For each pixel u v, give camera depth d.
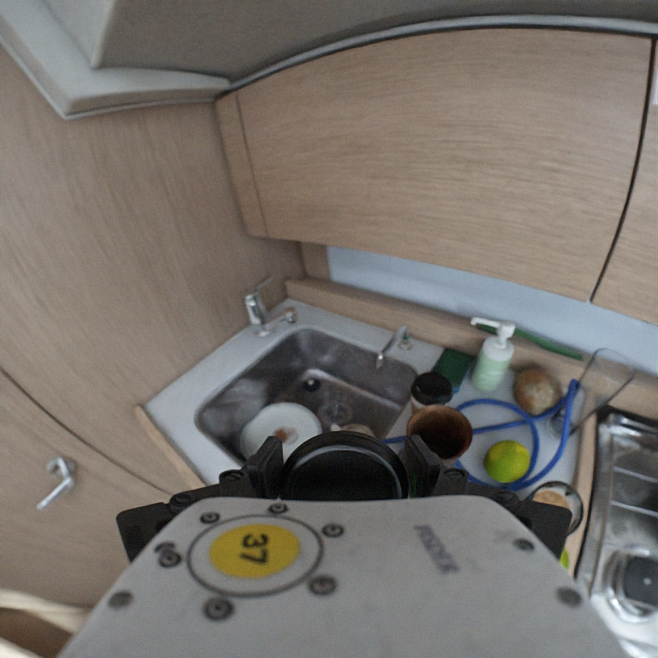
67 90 0.177
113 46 0.162
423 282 0.635
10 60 0.115
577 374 0.415
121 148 0.327
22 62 0.129
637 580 0.148
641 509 0.224
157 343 0.516
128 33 0.150
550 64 0.154
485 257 0.344
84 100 0.207
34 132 0.199
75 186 0.291
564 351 0.464
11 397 0.264
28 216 0.244
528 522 0.064
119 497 0.481
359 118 0.315
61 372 0.350
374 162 0.349
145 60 0.223
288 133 0.389
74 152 0.266
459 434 0.304
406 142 0.306
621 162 0.172
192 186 0.470
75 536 0.365
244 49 0.271
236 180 0.528
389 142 0.318
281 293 0.798
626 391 0.358
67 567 0.329
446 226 0.351
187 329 0.572
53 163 0.246
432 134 0.281
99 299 0.390
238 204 0.576
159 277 0.481
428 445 0.398
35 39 0.106
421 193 0.342
